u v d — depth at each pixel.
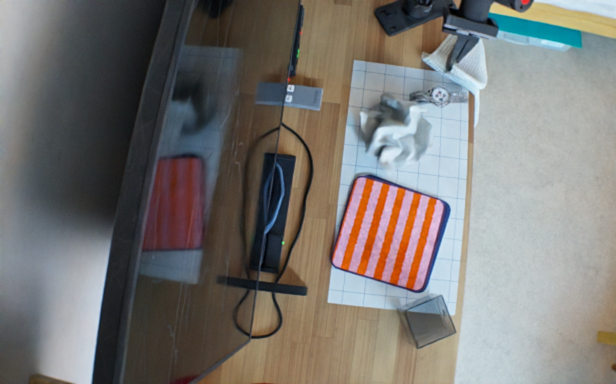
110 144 0.518
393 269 0.899
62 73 0.398
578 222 1.900
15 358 0.360
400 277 0.895
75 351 0.471
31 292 0.384
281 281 0.903
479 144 1.981
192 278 0.405
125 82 0.534
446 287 0.894
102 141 0.498
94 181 0.490
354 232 0.916
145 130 0.290
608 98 2.024
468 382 1.770
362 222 0.919
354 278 0.901
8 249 0.347
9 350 0.351
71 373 0.462
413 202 0.926
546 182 1.941
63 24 0.385
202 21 0.343
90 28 0.434
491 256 1.878
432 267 0.901
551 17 1.749
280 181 0.922
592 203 1.917
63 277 0.440
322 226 0.925
